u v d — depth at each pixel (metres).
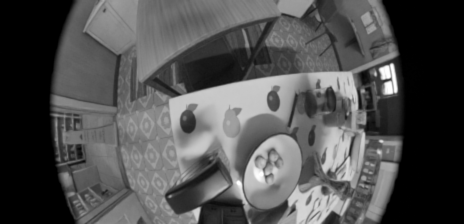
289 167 0.238
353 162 0.250
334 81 0.309
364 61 0.550
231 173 0.246
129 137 0.894
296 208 0.253
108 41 0.549
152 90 0.962
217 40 0.797
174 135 0.241
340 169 0.283
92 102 0.430
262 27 1.132
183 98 0.249
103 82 0.616
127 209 0.548
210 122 0.251
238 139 0.254
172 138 0.955
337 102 0.226
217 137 0.250
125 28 0.618
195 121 0.248
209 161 0.244
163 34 0.238
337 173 0.281
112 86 0.798
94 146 0.743
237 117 0.257
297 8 0.922
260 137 0.259
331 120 0.243
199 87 0.859
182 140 0.242
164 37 0.238
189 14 0.249
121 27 0.564
